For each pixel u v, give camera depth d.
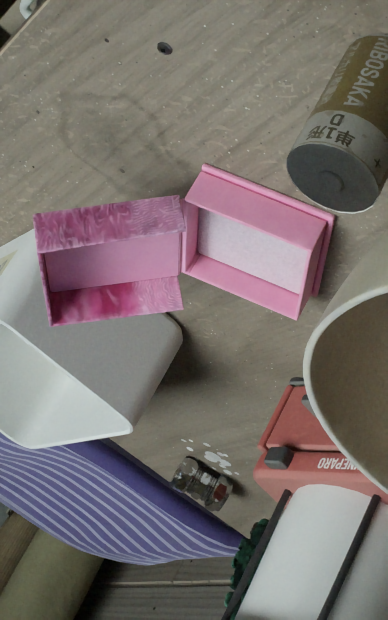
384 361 0.416
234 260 0.553
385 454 0.419
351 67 0.392
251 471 0.779
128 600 1.469
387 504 0.560
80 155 0.556
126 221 0.495
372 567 0.544
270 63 0.440
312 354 0.361
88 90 0.509
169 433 0.790
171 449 0.813
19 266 0.603
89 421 0.680
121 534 1.133
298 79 0.440
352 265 0.526
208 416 0.737
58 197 0.598
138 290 0.554
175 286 0.556
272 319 0.599
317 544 0.551
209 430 0.755
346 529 0.552
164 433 0.795
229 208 0.503
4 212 0.639
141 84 0.488
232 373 0.671
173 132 0.506
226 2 0.422
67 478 1.076
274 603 0.540
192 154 0.513
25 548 1.547
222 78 0.460
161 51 0.461
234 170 0.508
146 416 0.784
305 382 0.377
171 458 0.827
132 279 0.554
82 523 1.175
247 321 0.613
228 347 0.647
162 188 0.546
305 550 0.552
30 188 0.604
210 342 0.652
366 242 0.506
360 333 0.400
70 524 1.196
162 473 0.861
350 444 0.408
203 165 0.512
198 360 0.678
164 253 0.539
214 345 0.653
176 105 0.489
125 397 0.617
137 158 0.535
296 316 0.543
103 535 1.164
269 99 0.458
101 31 0.470
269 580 0.553
